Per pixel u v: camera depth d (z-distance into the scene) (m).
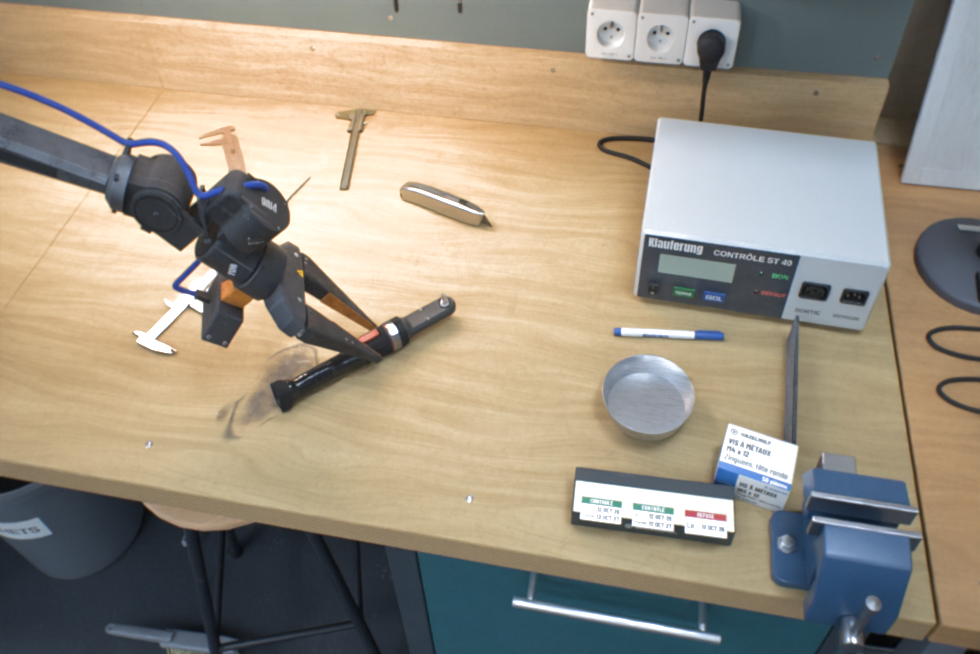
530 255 1.190
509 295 1.142
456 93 1.366
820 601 0.792
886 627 0.799
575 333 1.096
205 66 1.429
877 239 1.015
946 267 1.122
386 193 1.285
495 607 1.084
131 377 1.071
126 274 1.190
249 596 1.842
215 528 1.229
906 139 1.328
